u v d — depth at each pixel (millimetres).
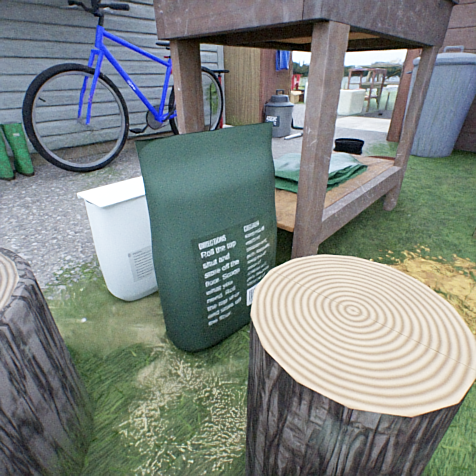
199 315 629
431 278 951
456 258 1053
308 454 286
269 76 3037
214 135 559
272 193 682
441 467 497
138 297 874
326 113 656
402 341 286
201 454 517
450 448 522
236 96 3269
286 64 3003
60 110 2198
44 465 407
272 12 584
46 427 410
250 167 610
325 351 277
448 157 2316
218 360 687
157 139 489
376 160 1416
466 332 296
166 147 501
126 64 2439
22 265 443
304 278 376
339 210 910
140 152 478
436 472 491
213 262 586
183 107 929
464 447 523
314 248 859
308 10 538
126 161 2289
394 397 237
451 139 2246
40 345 405
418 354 273
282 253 1094
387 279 373
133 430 553
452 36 2310
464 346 281
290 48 1217
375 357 270
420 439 248
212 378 645
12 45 1888
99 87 2343
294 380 253
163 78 2718
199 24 717
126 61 2441
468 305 841
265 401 311
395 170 1269
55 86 2127
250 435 402
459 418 567
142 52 1974
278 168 1075
